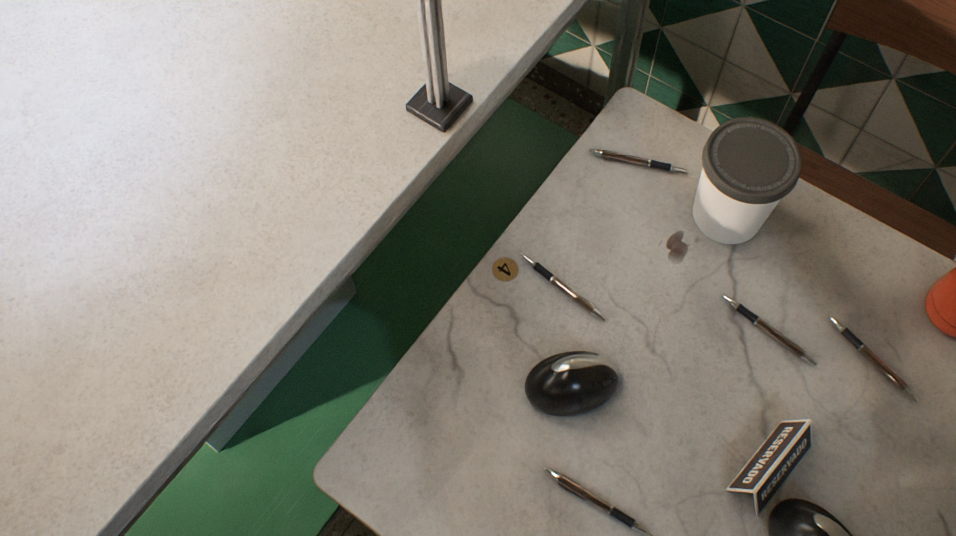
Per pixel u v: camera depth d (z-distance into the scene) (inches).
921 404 39.20
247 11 43.28
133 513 32.60
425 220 67.32
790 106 66.56
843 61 60.20
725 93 69.92
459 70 41.36
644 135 46.47
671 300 41.78
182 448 33.19
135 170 38.75
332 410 60.04
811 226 43.69
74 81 41.22
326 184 38.31
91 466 32.38
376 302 63.98
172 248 36.82
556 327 41.15
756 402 39.30
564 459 38.13
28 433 33.01
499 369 40.16
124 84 41.11
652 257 42.92
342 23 42.85
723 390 39.59
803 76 63.48
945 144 60.15
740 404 39.27
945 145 60.22
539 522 36.84
